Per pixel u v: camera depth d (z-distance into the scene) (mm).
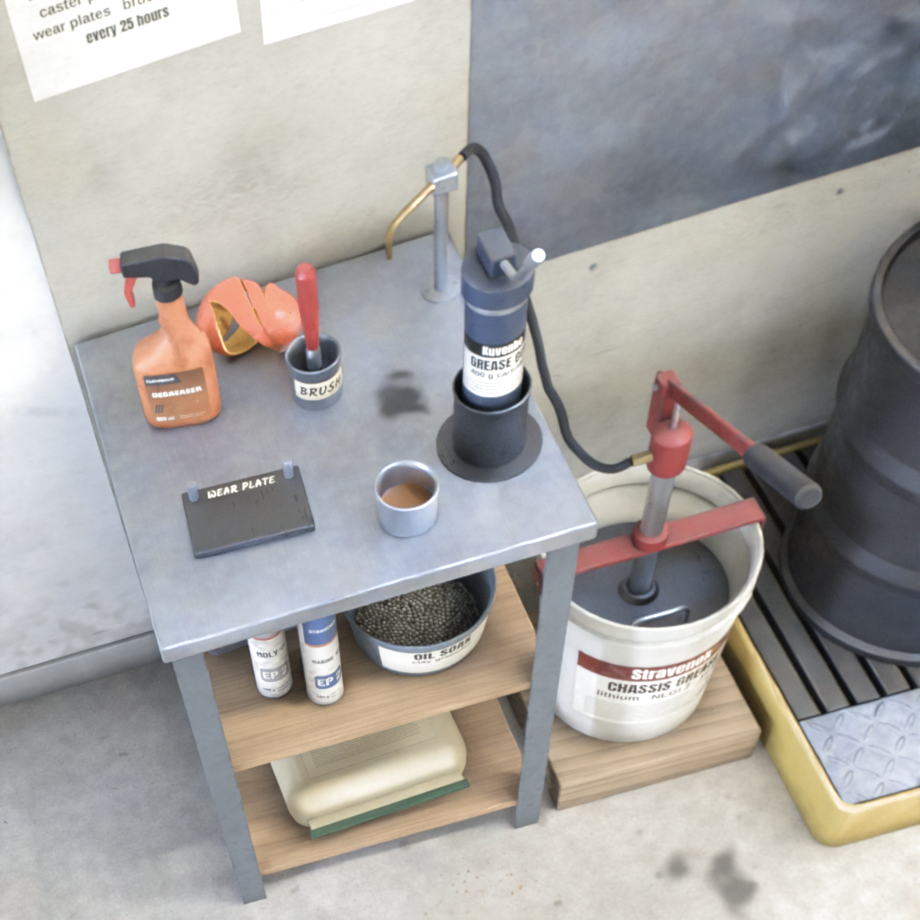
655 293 2072
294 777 2214
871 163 1945
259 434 1764
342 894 2315
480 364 1534
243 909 2338
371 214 1842
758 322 2171
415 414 1729
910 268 1847
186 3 1545
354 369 1785
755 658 2231
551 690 1942
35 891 2433
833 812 2105
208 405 1761
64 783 2529
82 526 2266
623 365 2190
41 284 1842
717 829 2241
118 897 2395
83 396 2010
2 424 2040
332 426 1746
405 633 1984
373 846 2346
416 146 1767
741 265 2060
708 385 2273
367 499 1679
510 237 1759
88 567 2357
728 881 2195
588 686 2133
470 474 1662
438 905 2273
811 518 2128
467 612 1985
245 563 1669
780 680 2208
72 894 2416
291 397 1783
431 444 1701
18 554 2292
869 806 2077
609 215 1925
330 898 2316
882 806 2077
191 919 2348
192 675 1725
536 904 2240
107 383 1861
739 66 1763
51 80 1589
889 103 1862
